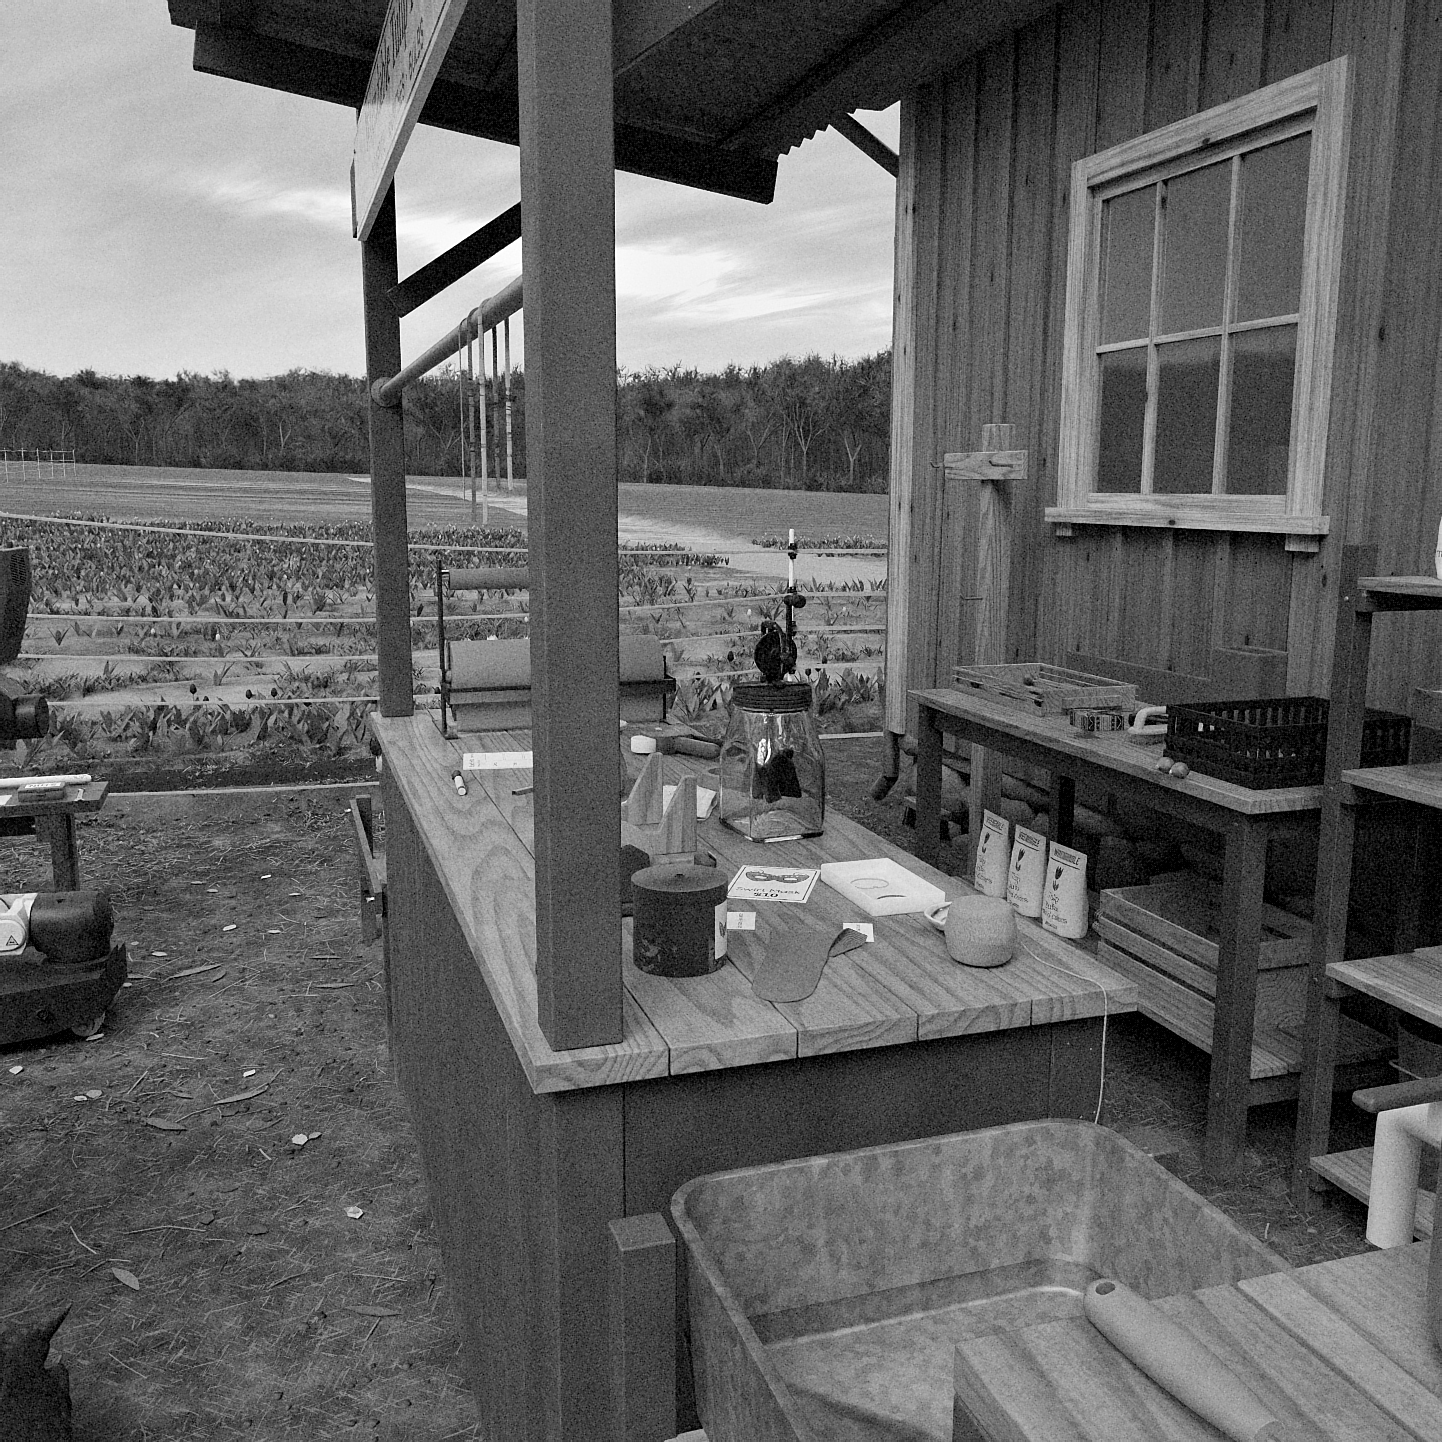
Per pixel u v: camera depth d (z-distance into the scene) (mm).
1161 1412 518
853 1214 1284
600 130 1145
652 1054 1276
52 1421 1845
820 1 2291
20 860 5132
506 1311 1654
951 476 4644
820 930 1616
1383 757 2816
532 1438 1508
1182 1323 574
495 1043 1627
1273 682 3171
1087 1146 1339
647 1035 1307
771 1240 1260
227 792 5638
